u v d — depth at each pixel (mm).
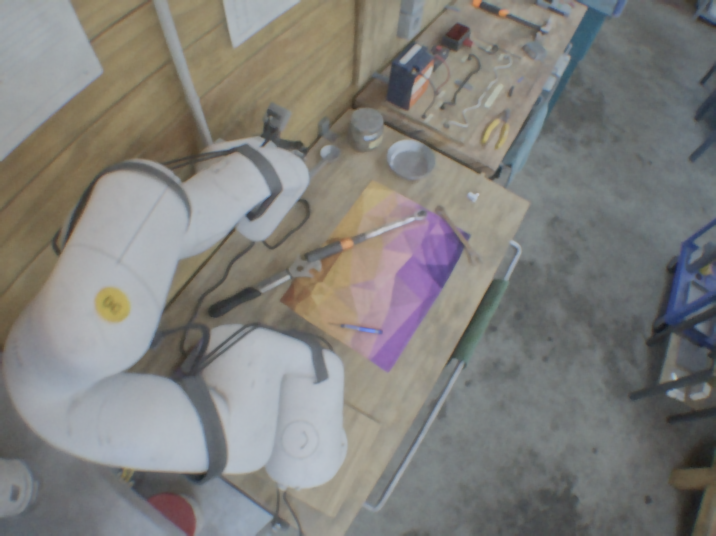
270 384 418
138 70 487
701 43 3092
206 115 655
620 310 1872
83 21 381
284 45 728
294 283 882
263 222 583
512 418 1635
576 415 1649
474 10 1343
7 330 495
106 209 284
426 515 1462
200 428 346
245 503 772
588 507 1486
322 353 490
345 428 753
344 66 977
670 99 2630
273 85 778
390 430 768
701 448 1594
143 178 319
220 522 752
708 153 2423
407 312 870
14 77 341
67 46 375
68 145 458
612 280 1939
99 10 390
